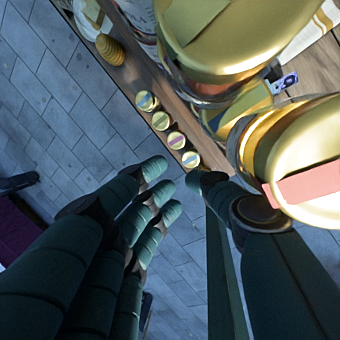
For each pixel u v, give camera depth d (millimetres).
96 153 1690
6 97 1772
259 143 64
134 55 433
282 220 71
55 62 1435
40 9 1297
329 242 1311
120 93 1363
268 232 68
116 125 1491
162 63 132
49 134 1789
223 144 254
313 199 53
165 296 2315
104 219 91
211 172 143
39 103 1666
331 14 332
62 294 51
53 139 1802
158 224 150
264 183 59
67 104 1566
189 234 1730
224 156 378
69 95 1521
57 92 1548
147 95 375
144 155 1524
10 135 1995
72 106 1558
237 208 86
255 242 66
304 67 382
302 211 56
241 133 86
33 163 2067
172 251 1911
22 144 1991
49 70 1484
